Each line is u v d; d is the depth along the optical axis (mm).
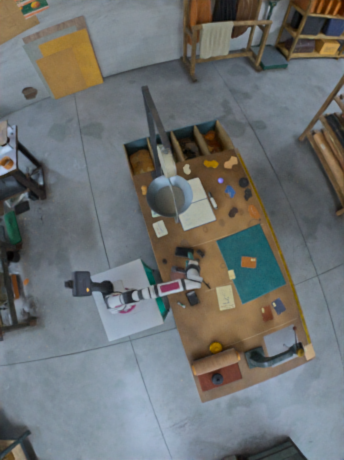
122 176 2714
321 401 2003
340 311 2235
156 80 3073
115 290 1401
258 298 1514
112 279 1600
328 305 2262
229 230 1633
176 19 2517
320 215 2507
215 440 1978
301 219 2505
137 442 2003
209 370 1363
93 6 2063
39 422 2064
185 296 1540
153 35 2688
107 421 2071
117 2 2100
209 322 1493
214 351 1427
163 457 1947
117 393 2149
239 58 3155
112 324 1527
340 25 2474
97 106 2999
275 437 1940
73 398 2141
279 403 2041
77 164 2785
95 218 2606
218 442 1970
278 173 2649
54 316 2363
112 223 2583
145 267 1851
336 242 2422
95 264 2483
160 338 2278
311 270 2365
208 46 2560
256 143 2756
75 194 2688
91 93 3071
